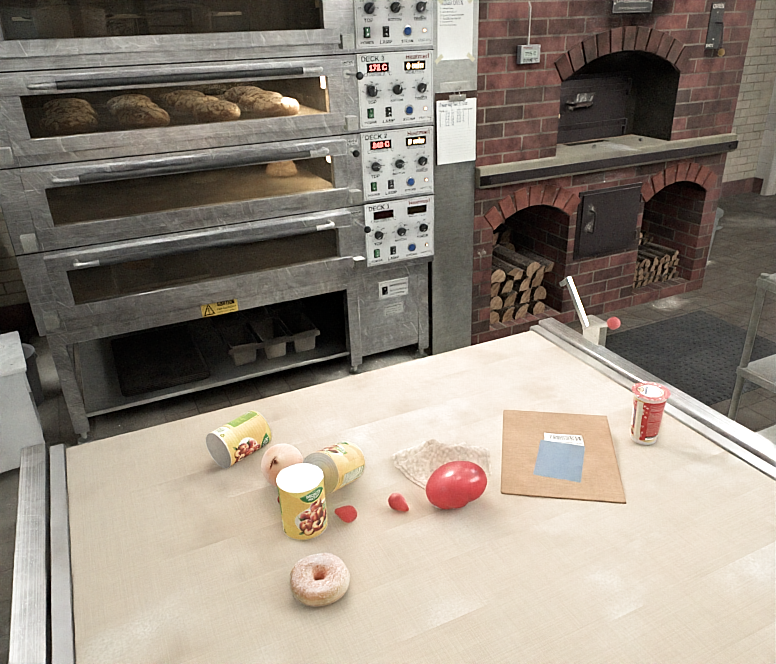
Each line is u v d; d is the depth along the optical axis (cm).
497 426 136.8
